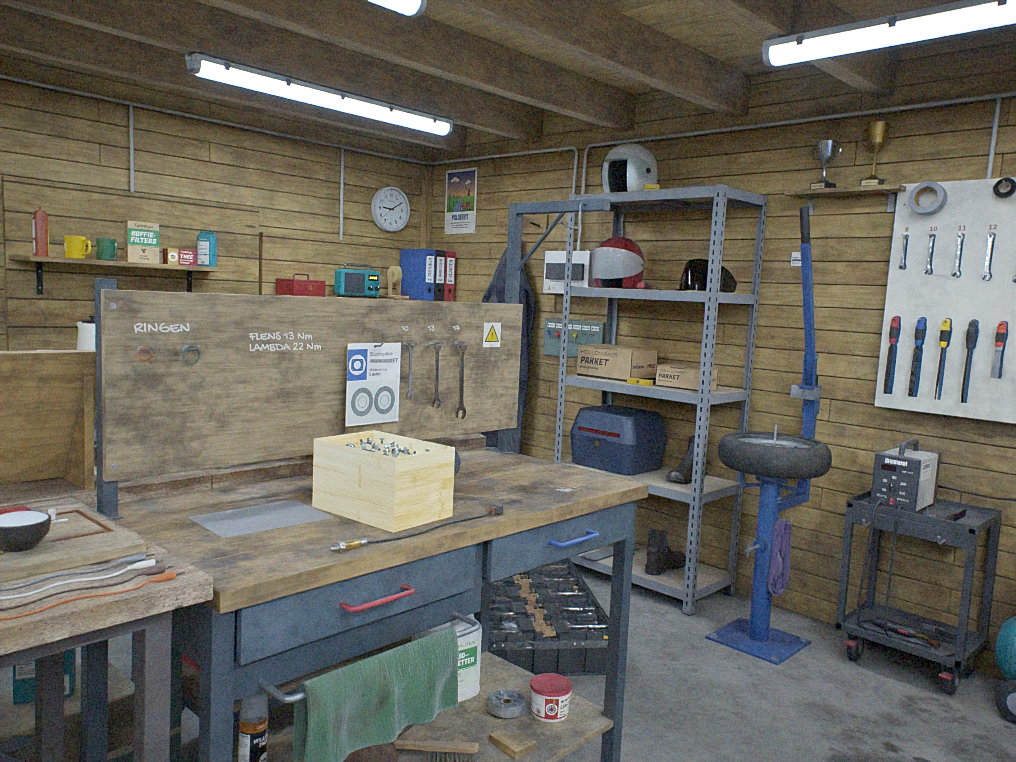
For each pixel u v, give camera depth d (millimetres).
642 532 4054
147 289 3820
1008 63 2892
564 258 4197
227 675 1308
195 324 1655
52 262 3339
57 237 3524
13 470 1689
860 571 3326
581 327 4233
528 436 4558
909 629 2999
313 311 1853
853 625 3083
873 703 2767
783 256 3478
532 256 4467
